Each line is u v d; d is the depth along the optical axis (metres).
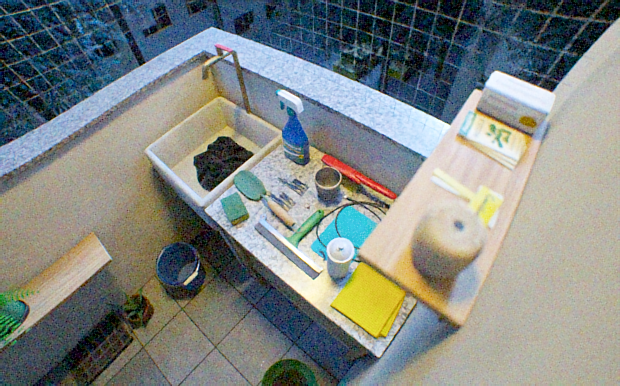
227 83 1.237
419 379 0.303
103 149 1.035
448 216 0.285
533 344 0.155
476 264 0.323
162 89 1.111
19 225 0.915
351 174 0.924
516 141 0.424
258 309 1.529
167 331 1.467
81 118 0.939
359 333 0.704
